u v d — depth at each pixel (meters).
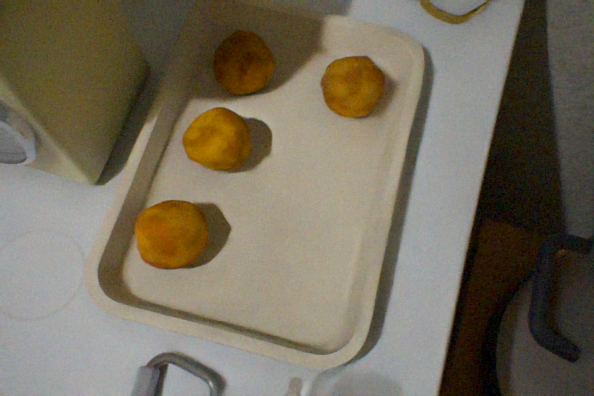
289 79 0.542
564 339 0.601
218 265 0.475
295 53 0.553
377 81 0.493
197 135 0.468
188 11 0.535
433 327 0.460
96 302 0.435
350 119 0.527
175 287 0.468
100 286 0.441
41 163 0.476
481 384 0.859
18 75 0.368
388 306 0.466
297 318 0.460
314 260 0.477
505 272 0.921
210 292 0.467
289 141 0.518
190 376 0.445
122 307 0.434
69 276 0.473
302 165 0.509
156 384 0.436
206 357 0.450
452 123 0.528
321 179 0.504
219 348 0.453
